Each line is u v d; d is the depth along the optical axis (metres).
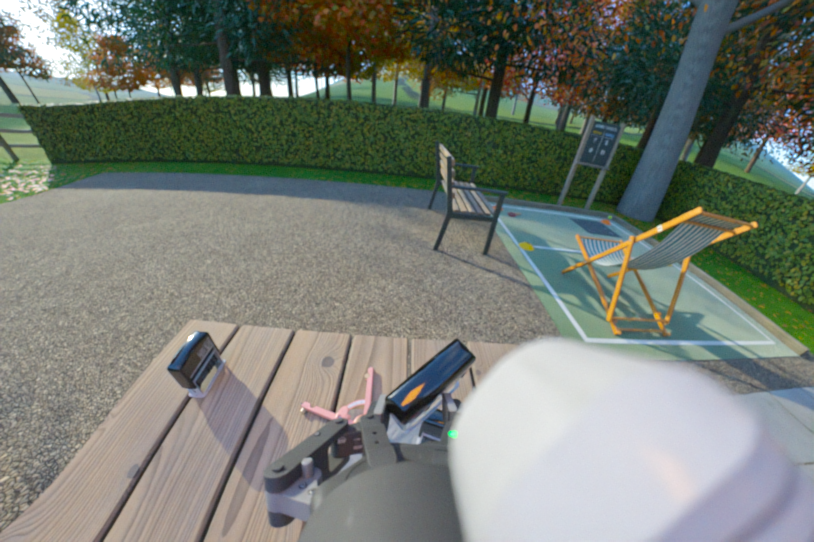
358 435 0.142
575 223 3.697
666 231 4.148
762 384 1.378
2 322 1.128
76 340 1.147
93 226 2.204
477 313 1.751
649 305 2.052
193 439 0.308
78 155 4.314
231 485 0.274
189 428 0.318
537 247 2.777
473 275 2.156
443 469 0.066
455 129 4.395
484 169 4.792
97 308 1.359
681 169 4.269
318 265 2.035
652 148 3.983
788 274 2.578
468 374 0.454
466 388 0.429
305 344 0.469
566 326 1.718
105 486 0.237
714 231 1.317
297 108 4.130
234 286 1.707
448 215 2.246
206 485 0.268
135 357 1.146
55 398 0.884
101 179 3.511
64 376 0.974
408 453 0.113
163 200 2.897
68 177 3.559
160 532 0.219
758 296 2.502
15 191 2.879
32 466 0.679
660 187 4.091
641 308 2.000
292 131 4.372
